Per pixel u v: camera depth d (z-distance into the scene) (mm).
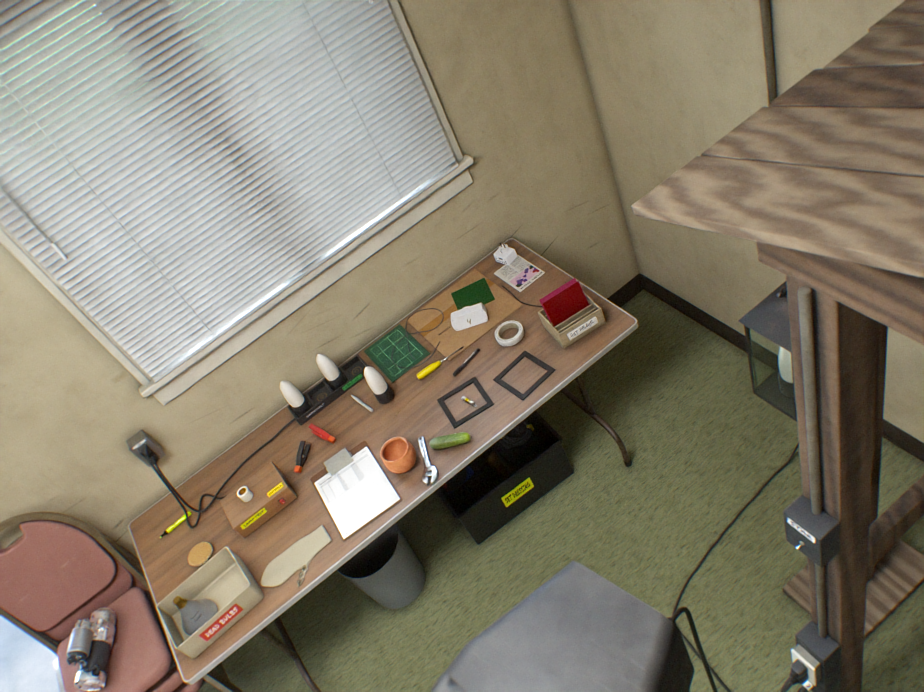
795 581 2635
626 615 1066
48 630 2730
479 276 3098
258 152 2437
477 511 3073
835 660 1966
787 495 2882
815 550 1536
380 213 2765
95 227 2278
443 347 2901
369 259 2891
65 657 2669
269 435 2917
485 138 2908
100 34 2039
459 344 2883
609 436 3325
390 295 3022
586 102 3083
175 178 2327
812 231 884
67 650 2477
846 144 998
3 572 2563
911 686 2347
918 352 2449
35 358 2402
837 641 1926
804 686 2098
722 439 3129
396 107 2600
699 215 1040
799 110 1139
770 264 1141
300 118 2450
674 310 3663
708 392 3299
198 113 2277
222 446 2939
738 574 2753
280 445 2862
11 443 2490
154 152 2262
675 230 3221
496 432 2557
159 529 2791
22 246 2212
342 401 2902
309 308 2853
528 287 2964
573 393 3545
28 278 2279
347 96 2496
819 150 1019
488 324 2900
